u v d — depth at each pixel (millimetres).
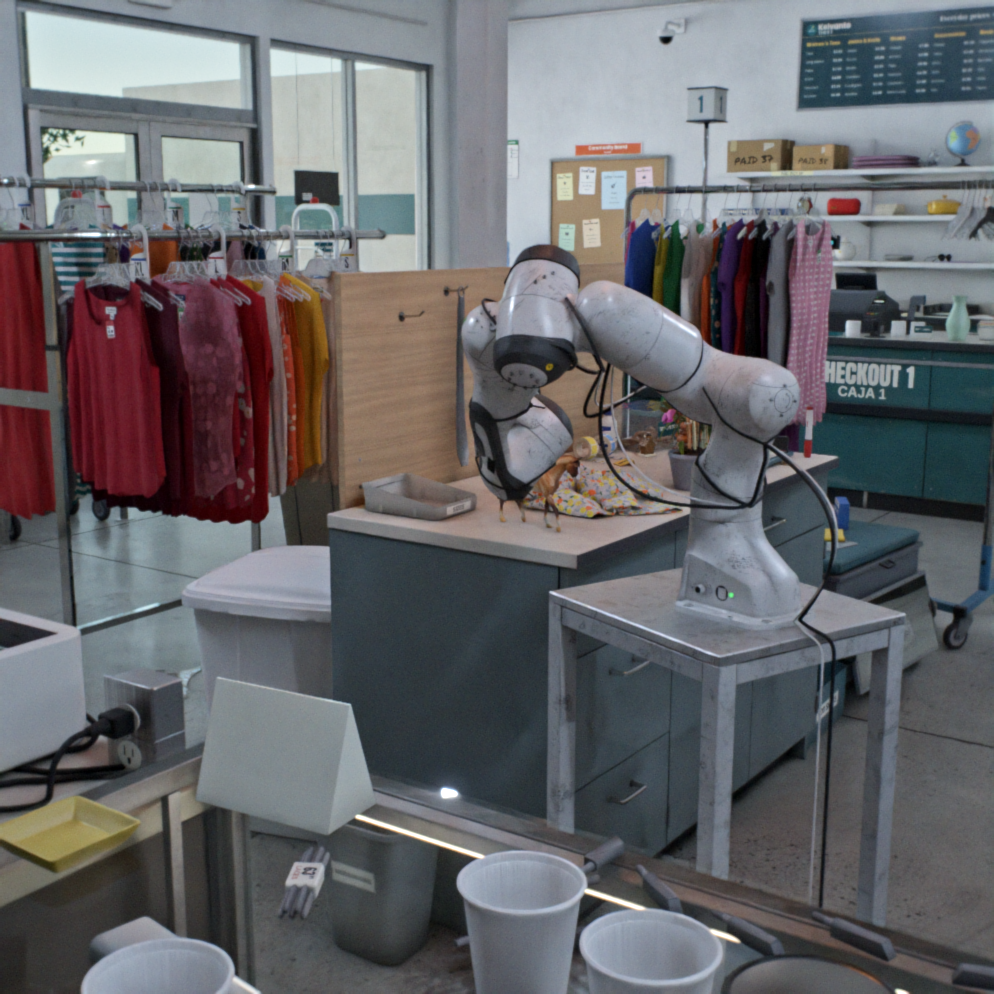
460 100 4440
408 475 2958
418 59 10601
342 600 2841
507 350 1875
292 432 4050
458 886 811
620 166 10160
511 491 2250
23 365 3917
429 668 2732
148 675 1352
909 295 9084
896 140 8966
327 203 9945
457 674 2692
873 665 2059
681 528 2819
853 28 9003
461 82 4426
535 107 10520
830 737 1935
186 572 5740
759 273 5031
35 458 3962
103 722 1303
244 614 3072
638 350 1889
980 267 8495
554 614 2154
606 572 2623
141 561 5928
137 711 1323
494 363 1904
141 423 3617
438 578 2679
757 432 1949
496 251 4520
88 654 4633
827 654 1956
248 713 1134
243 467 3881
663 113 9903
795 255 4963
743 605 1983
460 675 2688
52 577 5654
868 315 6883
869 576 4226
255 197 9378
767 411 1919
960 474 6729
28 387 3925
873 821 2094
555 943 796
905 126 8917
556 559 2502
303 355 4061
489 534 2632
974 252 8795
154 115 8524
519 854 854
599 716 2667
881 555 4274
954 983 866
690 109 7221
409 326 2982
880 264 8856
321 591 3060
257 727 1127
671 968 780
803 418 5167
